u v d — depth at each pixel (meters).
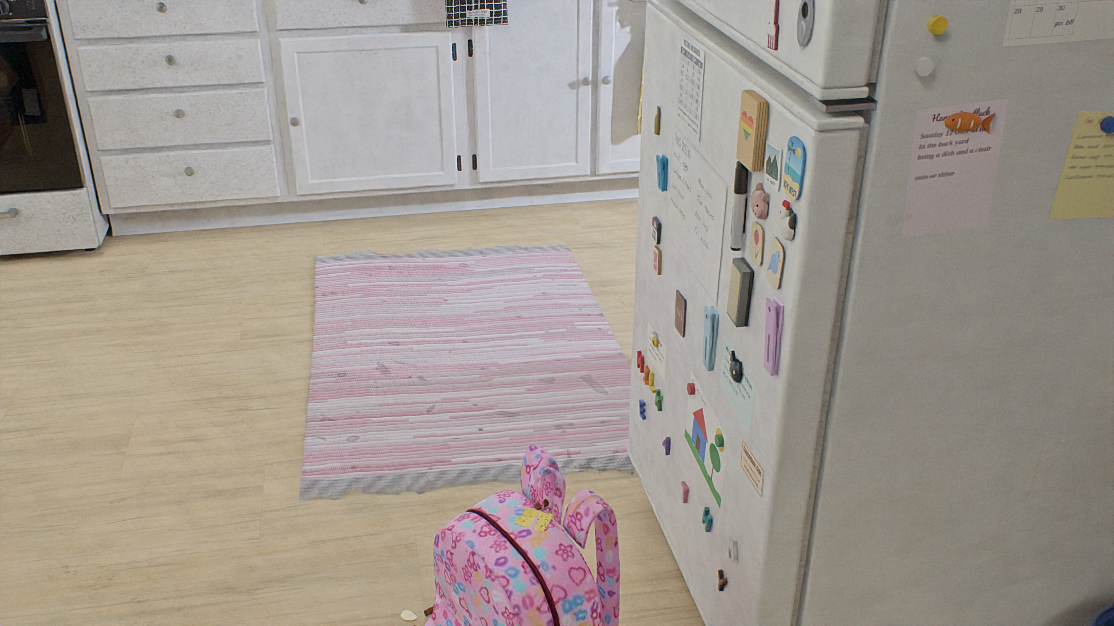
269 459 2.592
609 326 3.165
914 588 1.726
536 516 1.732
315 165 3.683
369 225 3.840
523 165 3.827
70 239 3.549
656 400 2.114
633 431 2.360
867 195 1.363
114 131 3.497
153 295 3.357
